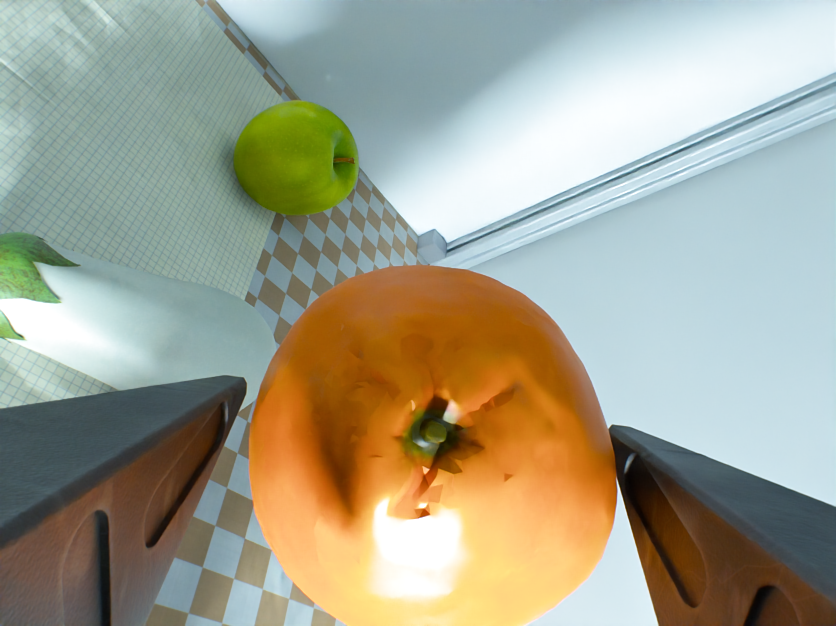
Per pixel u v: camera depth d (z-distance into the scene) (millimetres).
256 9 536
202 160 449
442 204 699
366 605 73
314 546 73
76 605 50
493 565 70
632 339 540
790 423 423
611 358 540
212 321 309
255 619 359
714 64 554
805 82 563
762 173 569
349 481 68
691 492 70
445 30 542
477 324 75
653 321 538
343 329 77
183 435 68
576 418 76
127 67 416
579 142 625
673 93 578
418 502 67
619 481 91
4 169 317
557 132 617
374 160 655
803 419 420
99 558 53
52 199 335
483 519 68
